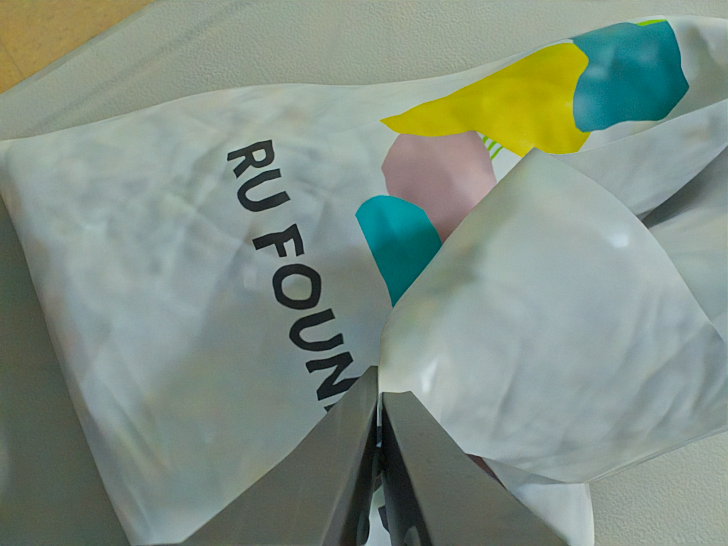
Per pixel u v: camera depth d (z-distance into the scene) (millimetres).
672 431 164
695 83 188
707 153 175
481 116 185
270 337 196
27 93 258
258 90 227
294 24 267
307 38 266
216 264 195
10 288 245
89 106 258
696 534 241
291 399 202
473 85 195
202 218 198
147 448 195
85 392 199
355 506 93
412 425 98
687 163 174
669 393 148
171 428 196
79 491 234
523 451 150
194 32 266
